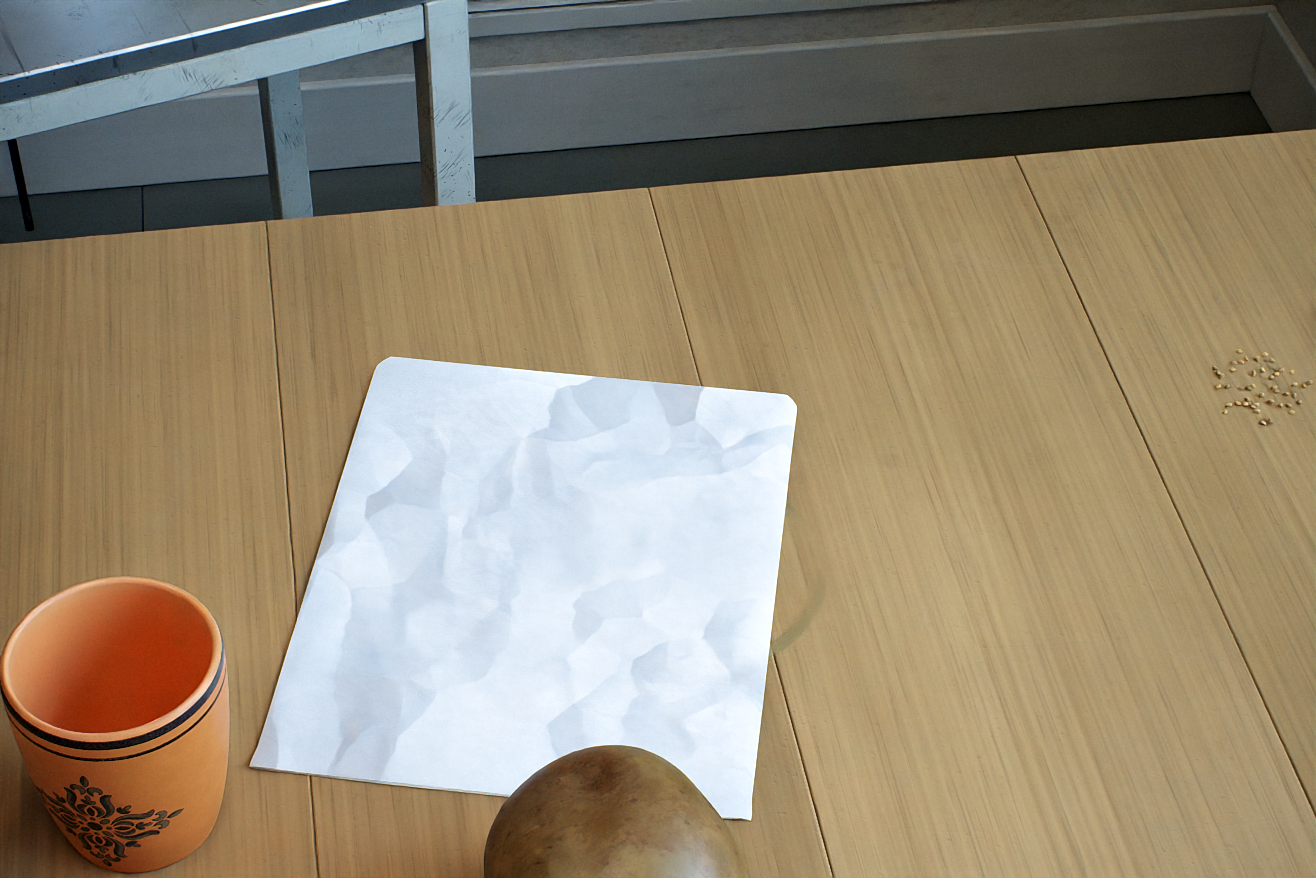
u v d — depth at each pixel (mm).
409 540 965
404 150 2374
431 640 926
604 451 1004
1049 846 862
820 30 2375
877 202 1134
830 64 2389
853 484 995
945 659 926
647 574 953
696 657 921
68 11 1314
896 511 984
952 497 990
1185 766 890
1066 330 1069
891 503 987
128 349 1048
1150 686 918
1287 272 1101
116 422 1014
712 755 887
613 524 973
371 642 925
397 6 1347
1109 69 2451
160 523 971
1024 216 1128
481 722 897
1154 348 1061
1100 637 936
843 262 1101
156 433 1009
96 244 1100
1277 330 1072
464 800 872
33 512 974
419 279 1086
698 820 785
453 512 976
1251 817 873
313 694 905
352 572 951
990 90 2444
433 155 1428
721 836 789
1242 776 887
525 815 791
